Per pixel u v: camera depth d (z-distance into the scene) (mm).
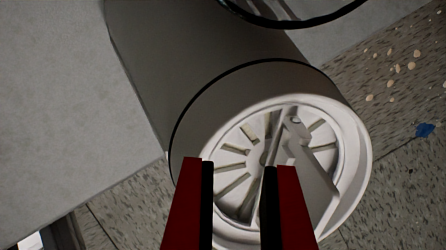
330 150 322
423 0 434
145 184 1570
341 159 318
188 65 322
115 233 1600
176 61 328
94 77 407
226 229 318
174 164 311
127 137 425
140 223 1604
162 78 331
